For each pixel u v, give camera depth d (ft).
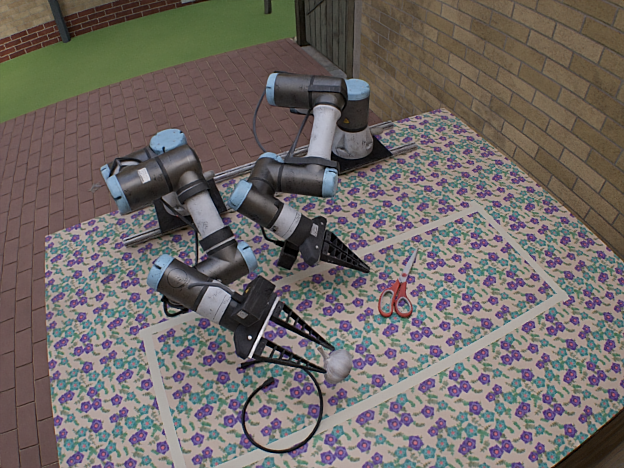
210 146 9.064
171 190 2.504
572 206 5.317
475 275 3.083
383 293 2.970
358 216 3.549
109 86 11.474
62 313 2.960
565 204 5.426
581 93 4.573
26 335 5.906
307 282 3.106
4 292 6.485
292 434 2.352
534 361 2.578
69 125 10.110
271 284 2.078
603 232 4.939
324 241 2.818
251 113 9.906
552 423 2.283
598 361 2.528
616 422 4.222
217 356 2.715
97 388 2.552
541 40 4.823
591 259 3.125
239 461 2.247
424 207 3.596
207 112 10.045
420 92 7.750
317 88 2.850
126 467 2.206
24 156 9.297
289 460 2.248
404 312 2.897
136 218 3.635
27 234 7.439
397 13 7.450
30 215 7.809
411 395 2.486
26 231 7.497
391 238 3.368
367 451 2.267
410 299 2.968
